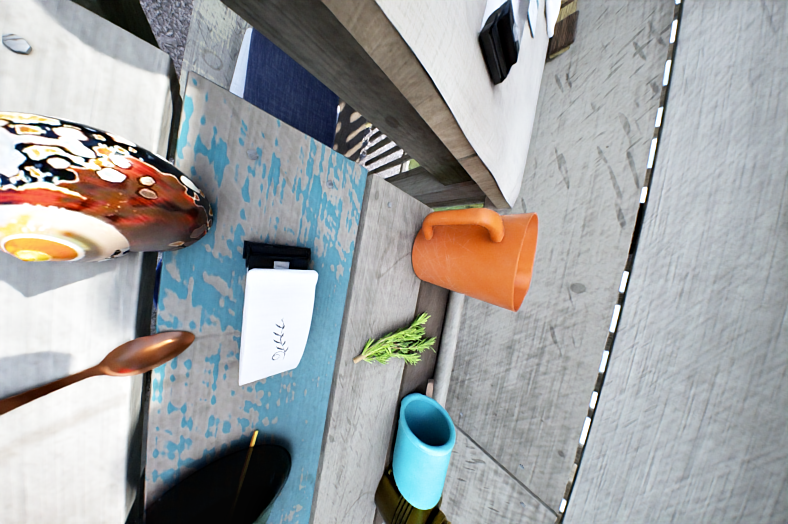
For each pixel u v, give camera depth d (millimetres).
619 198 227
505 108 191
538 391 268
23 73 63
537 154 301
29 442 75
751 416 151
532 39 221
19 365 72
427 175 379
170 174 78
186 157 97
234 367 128
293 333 114
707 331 173
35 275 72
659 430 187
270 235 131
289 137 129
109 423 92
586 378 233
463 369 358
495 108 172
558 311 262
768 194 155
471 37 125
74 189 57
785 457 137
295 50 139
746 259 161
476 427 327
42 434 78
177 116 273
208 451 125
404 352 281
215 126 103
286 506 176
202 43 380
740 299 161
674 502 174
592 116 253
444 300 347
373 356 232
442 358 345
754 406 150
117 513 97
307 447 183
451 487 348
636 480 193
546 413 258
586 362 235
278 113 408
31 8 61
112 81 77
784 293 146
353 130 662
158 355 97
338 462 218
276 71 391
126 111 81
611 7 245
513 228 160
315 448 190
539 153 299
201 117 98
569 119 273
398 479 256
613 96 238
